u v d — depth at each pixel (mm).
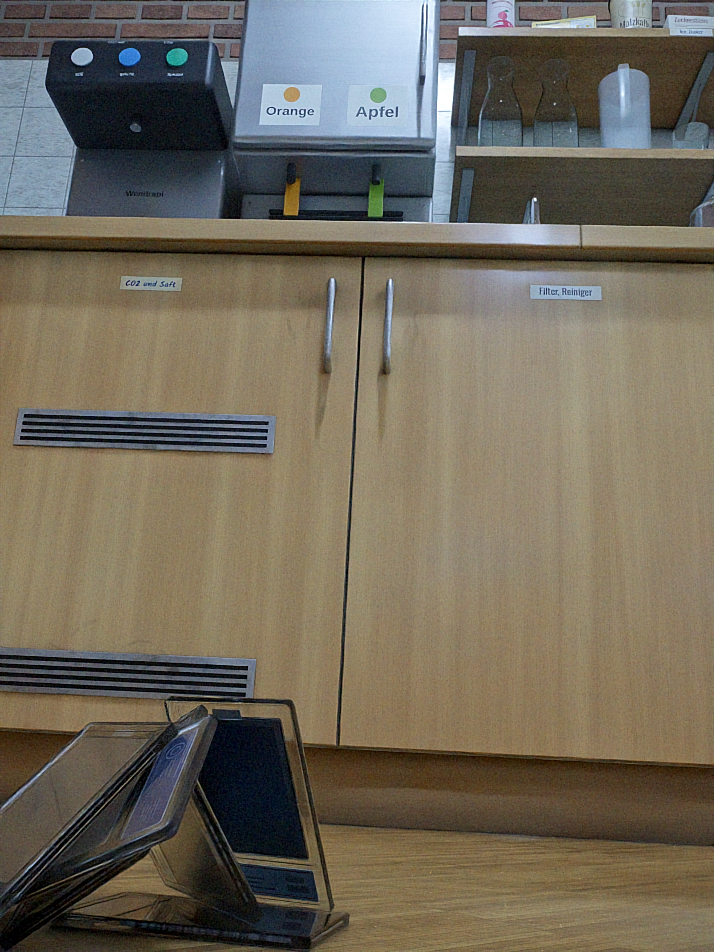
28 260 1468
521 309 1400
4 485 1351
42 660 1265
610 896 661
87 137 1794
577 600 1259
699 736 1198
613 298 1398
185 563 1302
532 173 1910
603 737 1203
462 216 2062
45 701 1251
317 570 1290
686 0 2330
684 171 1878
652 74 2039
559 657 1237
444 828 1234
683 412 1336
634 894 679
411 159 1660
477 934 484
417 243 1403
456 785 1250
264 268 1443
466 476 1322
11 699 1254
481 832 1228
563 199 1992
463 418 1349
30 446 1368
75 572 1305
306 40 1695
